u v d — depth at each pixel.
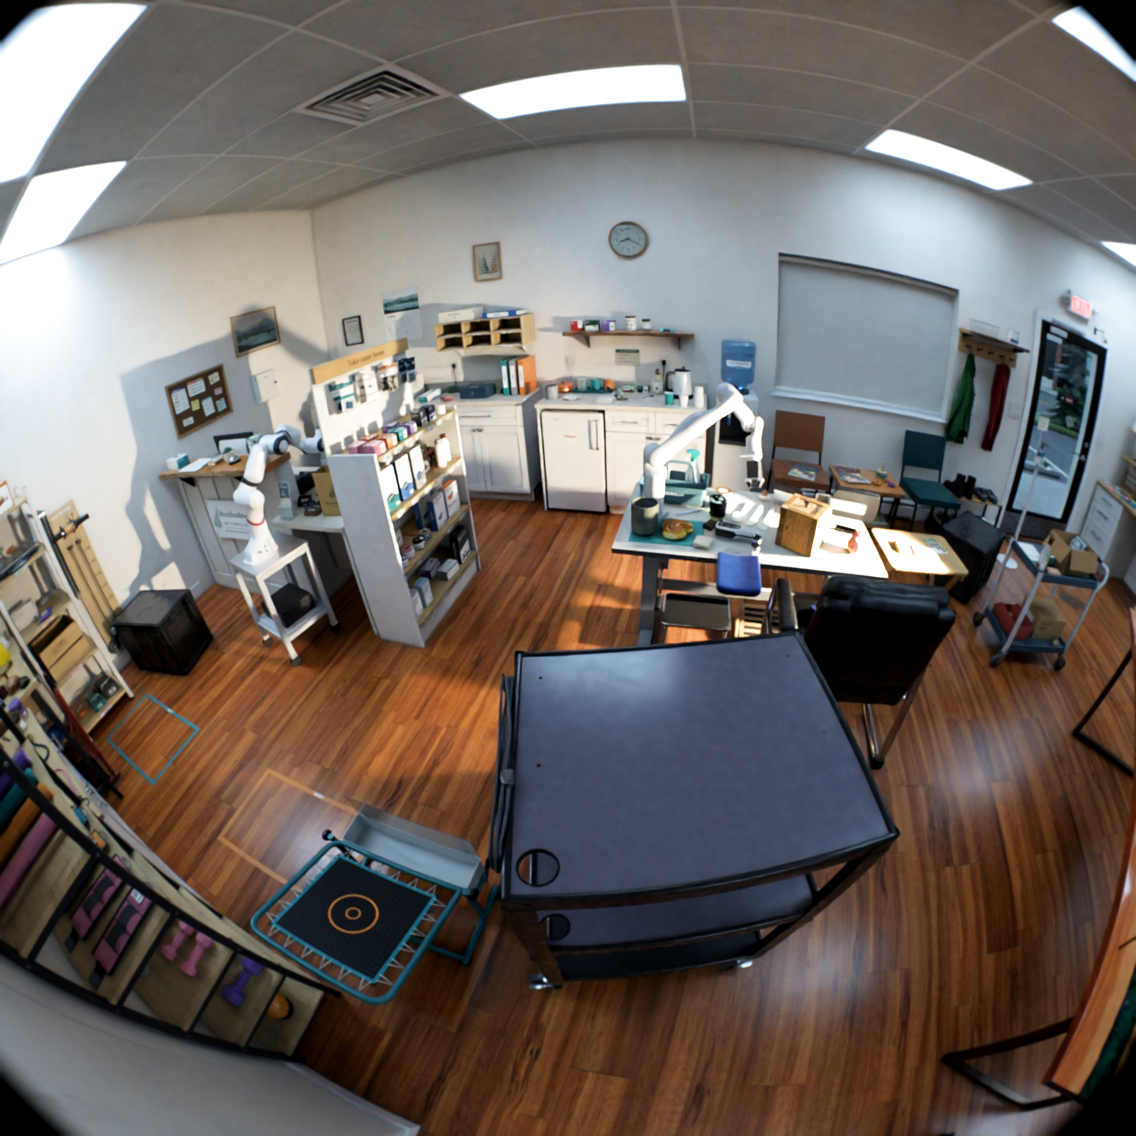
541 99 1.873
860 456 3.495
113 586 2.419
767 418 3.609
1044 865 0.991
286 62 0.908
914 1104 0.437
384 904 1.137
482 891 1.489
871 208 2.396
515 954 1.271
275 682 2.445
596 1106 0.761
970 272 2.315
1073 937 0.623
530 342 3.703
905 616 1.249
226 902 1.300
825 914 1.234
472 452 4.032
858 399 3.327
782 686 0.921
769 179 2.559
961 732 1.750
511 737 0.869
